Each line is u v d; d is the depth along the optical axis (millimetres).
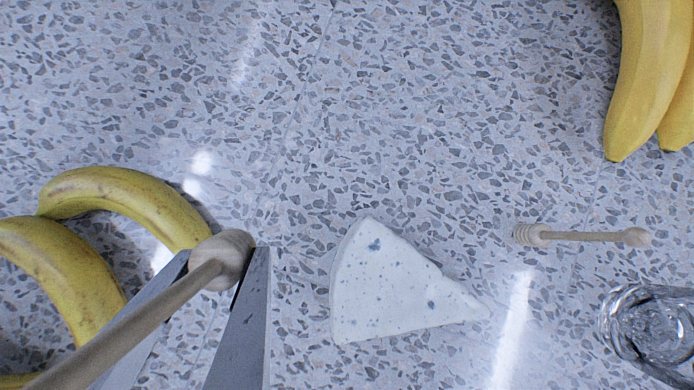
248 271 115
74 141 275
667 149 253
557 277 283
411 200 283
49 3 285
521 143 293
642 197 294
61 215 252
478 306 210
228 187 277
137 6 289
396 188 284
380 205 282
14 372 255
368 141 287
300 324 269
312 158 283
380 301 207
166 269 117
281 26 294
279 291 270
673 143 248
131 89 281
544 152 294
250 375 79
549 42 305
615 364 278
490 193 287
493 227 284
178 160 277
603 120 299
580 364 276
